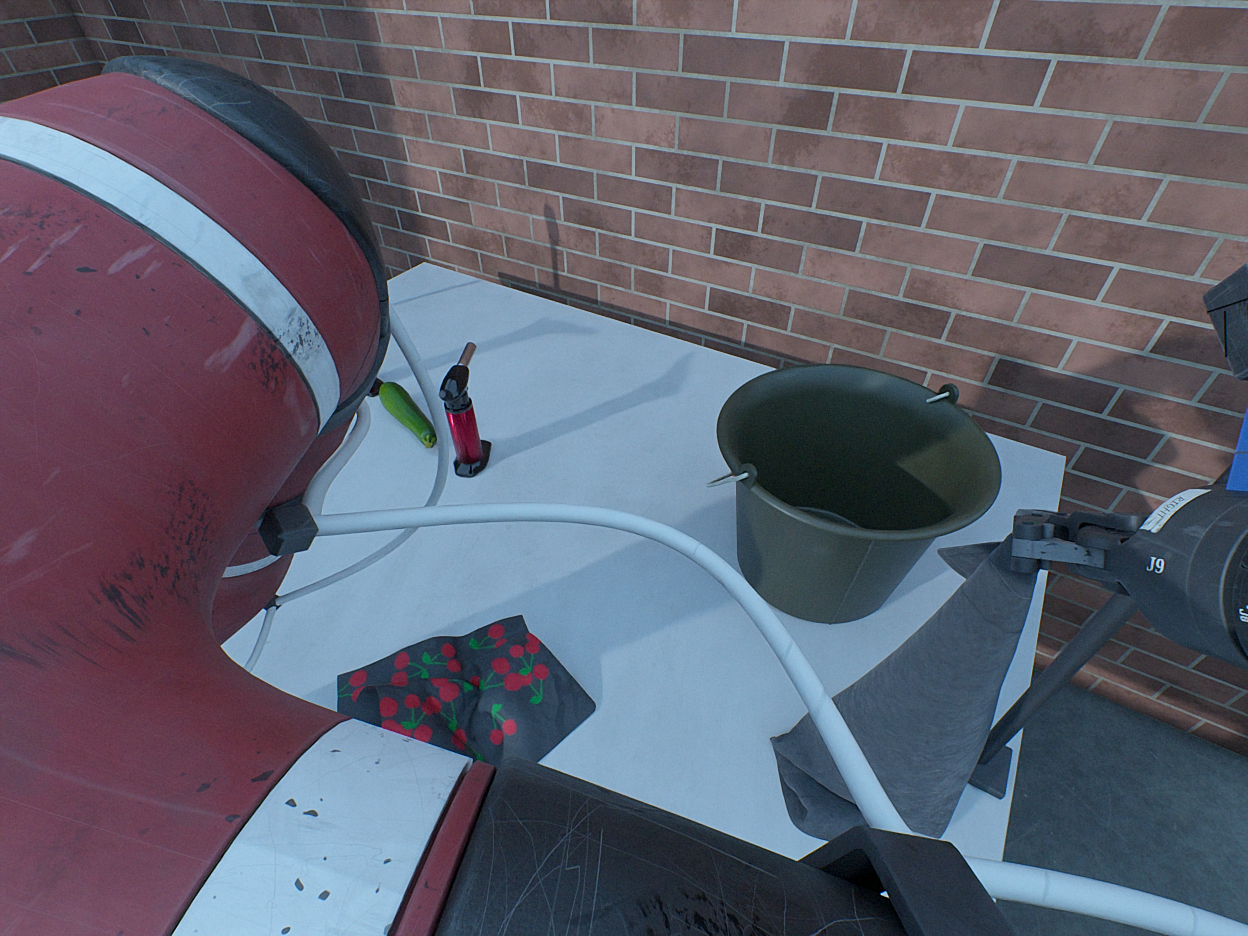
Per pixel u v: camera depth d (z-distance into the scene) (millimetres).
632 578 879
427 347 1352
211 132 144
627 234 1504
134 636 110
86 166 127
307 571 899
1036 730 1513
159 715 97
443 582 880
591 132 1396
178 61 149
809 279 1330
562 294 1731
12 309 112
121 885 78
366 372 220
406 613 842
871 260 1239
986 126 1018
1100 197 995
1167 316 1040
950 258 1162
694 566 893
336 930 80
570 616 834
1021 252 1096
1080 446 1238
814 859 133
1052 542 305
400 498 1007
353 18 1554
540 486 1022
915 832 634
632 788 671
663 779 677
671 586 868
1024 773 1440
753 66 1146
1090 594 1419
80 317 118
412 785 102
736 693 749
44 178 123
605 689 756
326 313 164
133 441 122
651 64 1240
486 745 702
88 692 96
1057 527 348
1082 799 1396
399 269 2048
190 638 121
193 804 87
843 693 618
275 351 149
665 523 956
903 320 1276
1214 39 835
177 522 131
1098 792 1406
